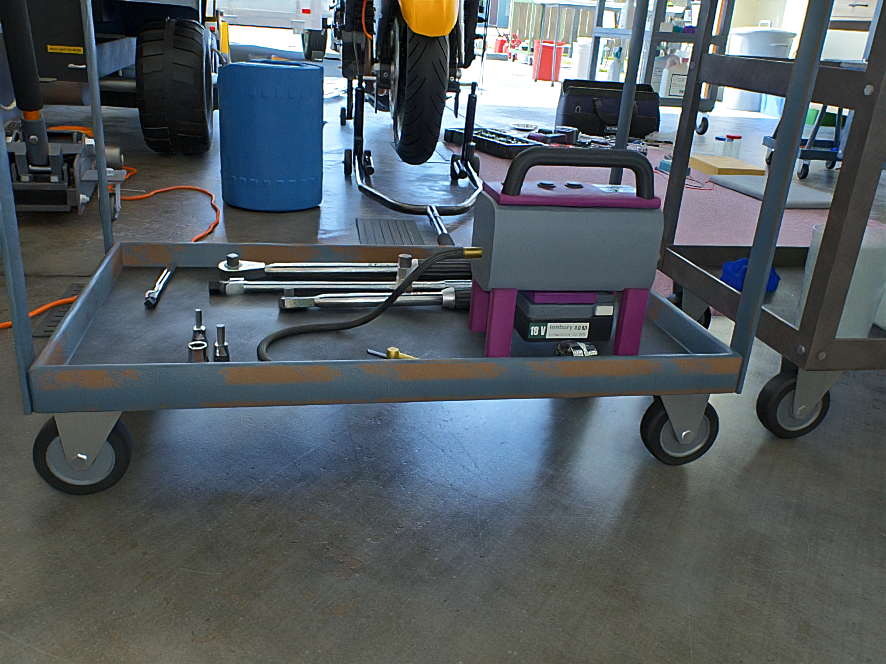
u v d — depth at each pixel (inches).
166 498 34.79
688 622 29.78
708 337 38.71
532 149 35.01
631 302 37.98
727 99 244.18
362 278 47.72
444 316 42.63
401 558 32.06
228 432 40.46
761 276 35.23
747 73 45.00
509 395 34.76
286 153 81.22
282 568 31.00
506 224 35.49
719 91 270.67
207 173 100.23
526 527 34.62
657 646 28.50
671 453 40.04
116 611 28.27
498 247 35.82
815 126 125.37
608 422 44.41
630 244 37.07
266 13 270.76
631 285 38.05
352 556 31.97
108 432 33.36
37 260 63.74
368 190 90.81
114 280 44.23
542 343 40.00
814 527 36.22
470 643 27.98
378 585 30.46
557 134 143.46
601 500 37.02
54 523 32.66
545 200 35.72
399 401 33.80
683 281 52.20
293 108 79.94
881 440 44.73
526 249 36.12
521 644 28.11
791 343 41.33
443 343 39.09
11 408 41.25
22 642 26.67
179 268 47.06
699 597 31.14
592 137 148.07
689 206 101.02
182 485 35.80
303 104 80.53
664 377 36.01
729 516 36.55
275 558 31.53
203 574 30.37
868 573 33.35
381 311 38.71
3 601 28.37
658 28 164.46
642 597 30.90
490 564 32.10
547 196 35.80
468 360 33.83
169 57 99.76
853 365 40.75
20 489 34.70
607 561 32.82
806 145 126.45
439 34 87.87
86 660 26.13
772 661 28.24
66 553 30.98
